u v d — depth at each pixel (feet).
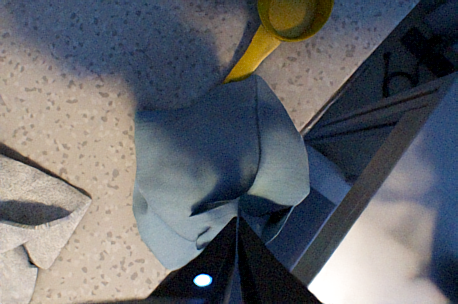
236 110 0.617
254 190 0.540
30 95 0.822
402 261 0.823
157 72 0.827
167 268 0.811
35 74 0.823
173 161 0.686
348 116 1.607
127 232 0.820
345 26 0.835
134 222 0.821
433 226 0.825
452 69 3.761
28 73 0.823
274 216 0.748
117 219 0.820
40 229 0.705
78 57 0.825
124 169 0.822
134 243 0.820
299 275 0.919
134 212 0.769
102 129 0.823
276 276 0.248
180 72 0.828
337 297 0.819
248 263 0.274
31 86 0.822
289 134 0.594
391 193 0.825
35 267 0.786
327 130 1.846
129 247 0.820
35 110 0.821
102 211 0.820
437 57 3.721
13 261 0.755
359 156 3.732
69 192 0.792
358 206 0.855
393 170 0.826
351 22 0.836
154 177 0.729
